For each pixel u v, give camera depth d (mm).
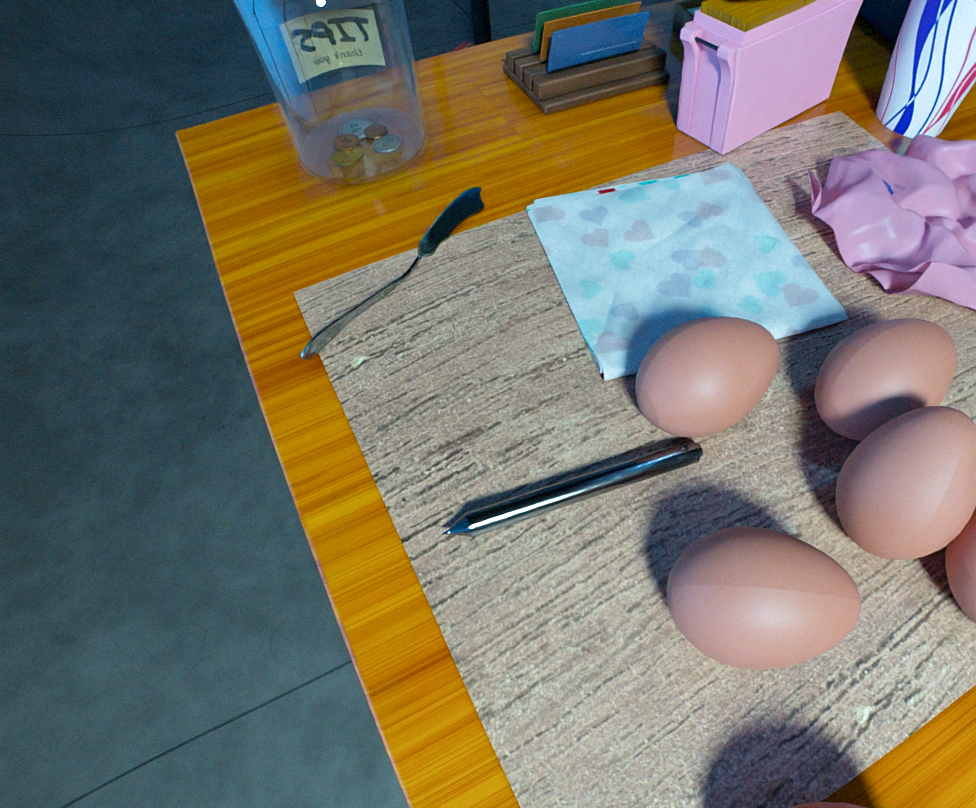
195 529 1321
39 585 1249
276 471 1395
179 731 1118
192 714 1134
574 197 430
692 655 281
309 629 1223
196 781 1077
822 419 346
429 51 2312
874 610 293
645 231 412
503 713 267
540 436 337
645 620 288
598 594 294
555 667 277
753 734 265
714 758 260
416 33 2387
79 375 1521
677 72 524
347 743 1121
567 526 311
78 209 1832
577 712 268
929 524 259
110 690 1150
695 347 294
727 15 390
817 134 482
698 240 409
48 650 1185
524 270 398
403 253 404
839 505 290
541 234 409
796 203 437
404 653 280
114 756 1094
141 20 2357
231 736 1118
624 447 334
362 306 370
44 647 1188
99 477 1377
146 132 2036
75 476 1377
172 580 1263
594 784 254
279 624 1226
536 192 438
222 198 433
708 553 251
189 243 1764
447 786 253
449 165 452
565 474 325
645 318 374
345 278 392
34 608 1226
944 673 278
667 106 496
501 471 325
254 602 1246
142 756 1095
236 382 1515
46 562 1274
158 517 1332
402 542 305
